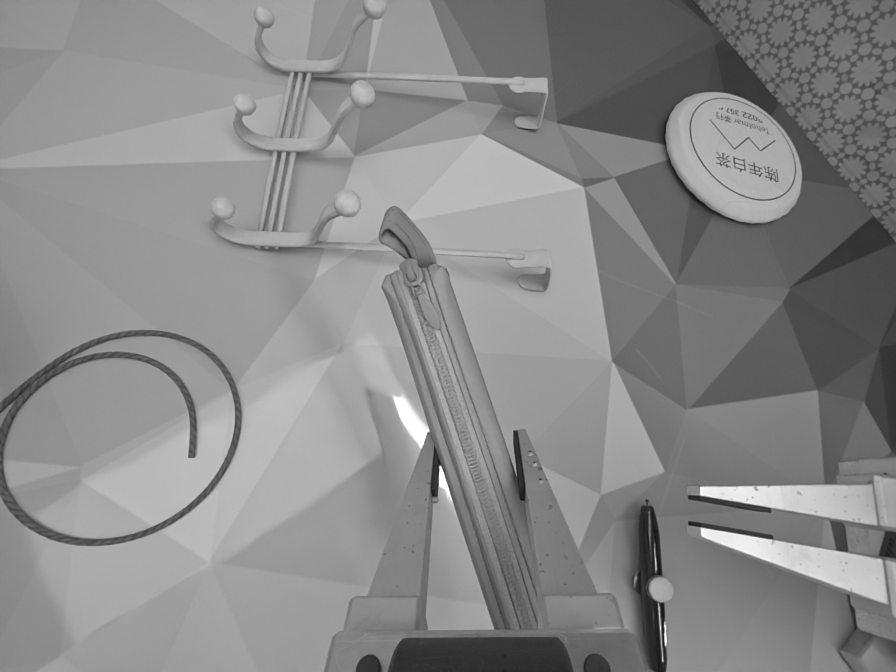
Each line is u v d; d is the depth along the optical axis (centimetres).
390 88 45.2
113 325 33.0
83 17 40.0
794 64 55.2
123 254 34.7
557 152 47.5
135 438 31.1
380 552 32.4
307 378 34.9
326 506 32.5
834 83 52.9
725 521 39.0
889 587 17.7
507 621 17.9
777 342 46.3
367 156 42.2
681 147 49.1
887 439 45.7
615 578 35.5
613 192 47.5
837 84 52.7
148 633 28.1
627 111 51.7
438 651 9.6
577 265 43.7
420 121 44.8
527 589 18.0
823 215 53.7
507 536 18.3
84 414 30.9
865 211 55.7
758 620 37.0
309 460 33.2
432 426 19.0
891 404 47.2
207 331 34.3
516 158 46.0
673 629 35.3
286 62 41.9
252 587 30.0
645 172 49.4
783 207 49.8
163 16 41.9
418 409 36.1
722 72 57.7
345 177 41.0
